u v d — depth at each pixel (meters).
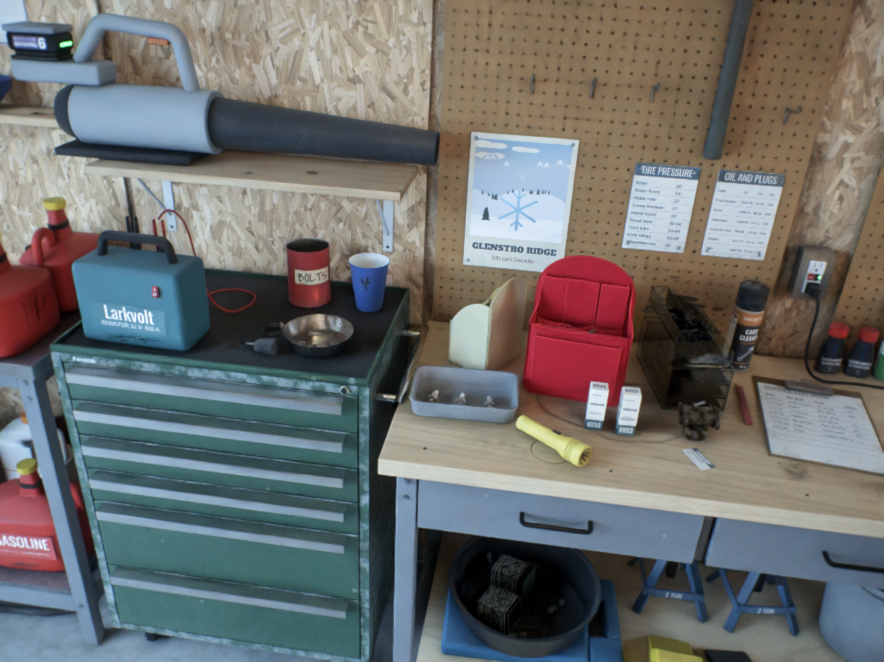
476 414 1.507
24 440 2.133
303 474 1.578
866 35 1.510
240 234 1.900
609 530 1.436
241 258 1.931
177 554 1.791
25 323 1.626
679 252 1.743
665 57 1.560
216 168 1.657
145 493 1.667
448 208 1.777
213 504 1.653
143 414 1.585
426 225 1.829
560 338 1.542
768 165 1.629
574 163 1.683
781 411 1.595
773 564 1.418
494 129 1.677
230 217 1.882
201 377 1.546
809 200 1.674
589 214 1.735
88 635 2.027
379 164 1.745
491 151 1.697
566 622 1.878
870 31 1.506
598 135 1.651
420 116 1.700
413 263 1.869
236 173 1.630
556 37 1.572
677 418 1.562
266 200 1.847
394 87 1.679
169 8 1.670
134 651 2.034
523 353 1.780
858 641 1.817
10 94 1.816
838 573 1.406
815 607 2.015
